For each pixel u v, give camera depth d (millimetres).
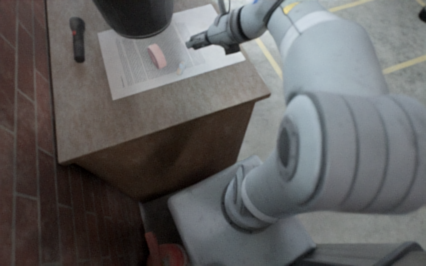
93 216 663
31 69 595
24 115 500
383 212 145
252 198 327
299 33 200
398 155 125
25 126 491
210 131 759
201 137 774
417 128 128
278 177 200
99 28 769
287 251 539
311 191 139
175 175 1023
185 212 581
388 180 127
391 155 125
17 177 418
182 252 916
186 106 623
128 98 637
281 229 561
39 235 424
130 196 1123
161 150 747
